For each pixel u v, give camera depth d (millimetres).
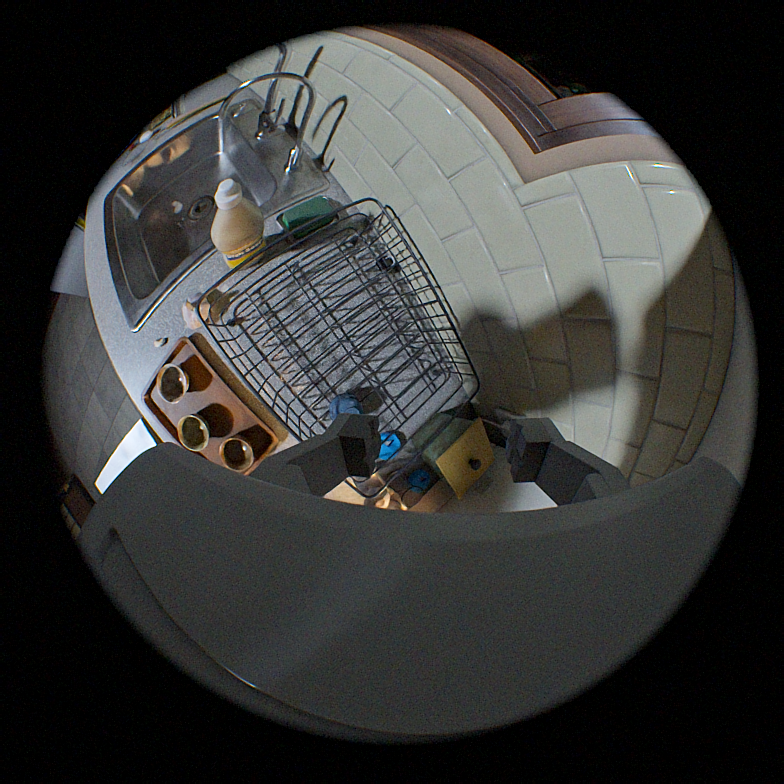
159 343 239
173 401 246
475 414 644
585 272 173
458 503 506
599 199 99
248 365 348
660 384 148
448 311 428
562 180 115
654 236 72
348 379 445
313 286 379
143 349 226
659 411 160
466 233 266
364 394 467
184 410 287
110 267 118
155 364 247
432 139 166
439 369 550
